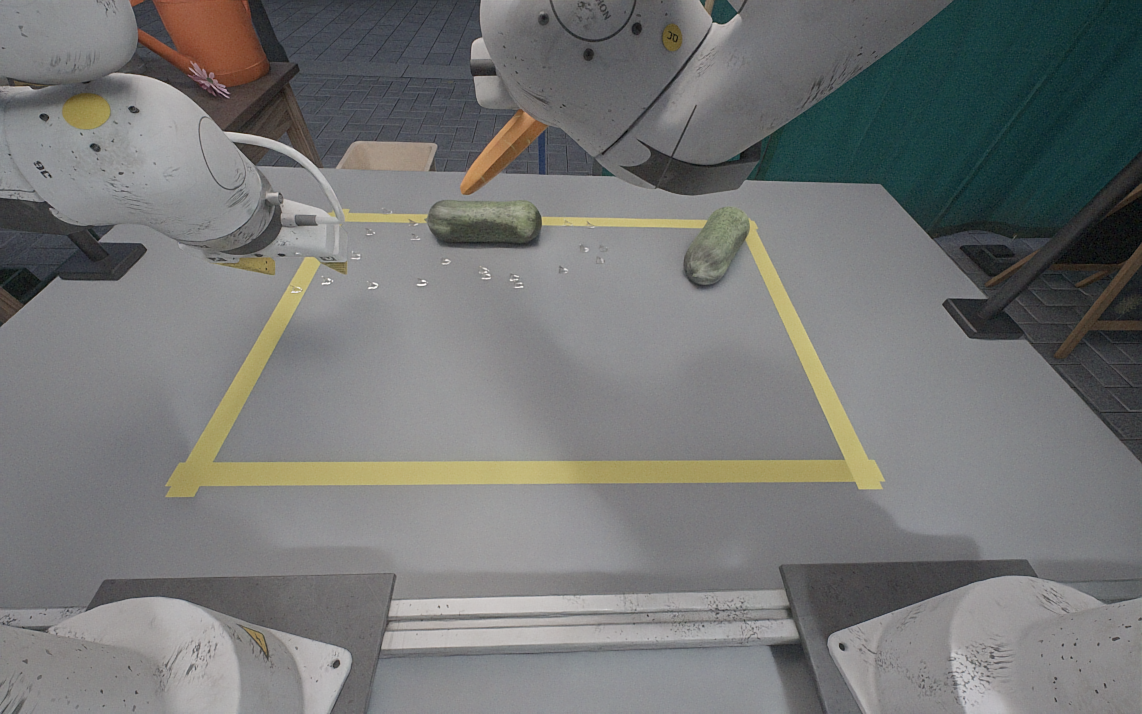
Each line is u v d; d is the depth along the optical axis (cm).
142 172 24.2
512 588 32.9
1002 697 20.7
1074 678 18.4
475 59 27.6
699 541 35.8
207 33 102.7
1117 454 43.0
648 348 49.2
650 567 34.3
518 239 58.8
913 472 40.7
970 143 181.7
